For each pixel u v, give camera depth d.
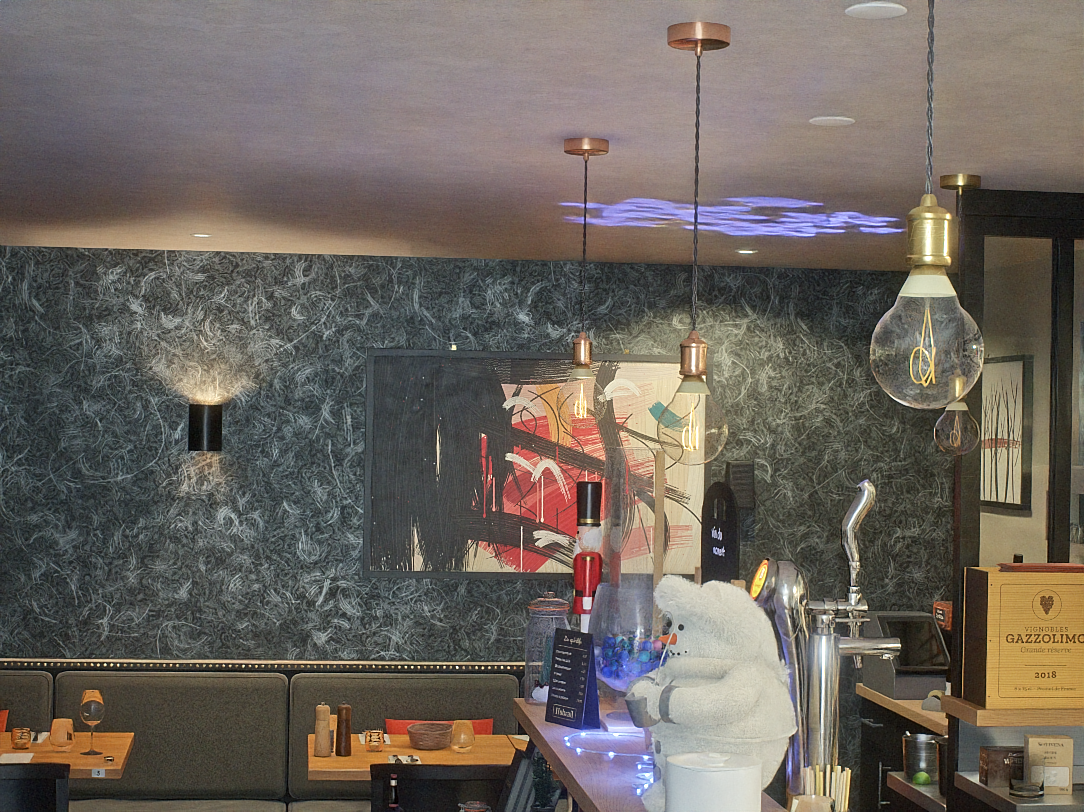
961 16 2.927
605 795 3.530
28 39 3.239
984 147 4.256
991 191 4.859
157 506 7.197
